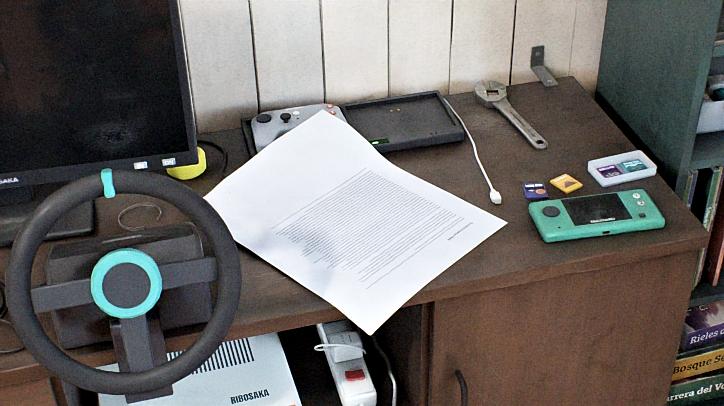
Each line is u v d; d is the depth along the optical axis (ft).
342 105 5.615
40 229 3.788
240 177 5.138
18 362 4.206
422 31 5.717
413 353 5.038
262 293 4.513
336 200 5.035
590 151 5.337
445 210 4.958
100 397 5.120
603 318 4.982
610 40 5.874
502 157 5.308
